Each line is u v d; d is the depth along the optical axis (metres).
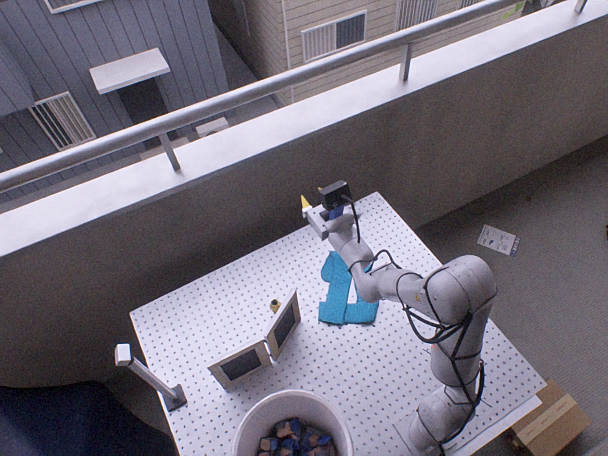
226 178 1.475
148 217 1.433
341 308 1.441
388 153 1.824
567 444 1.836
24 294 1.418
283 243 1.619
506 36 1.760
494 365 1.332
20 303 1.438
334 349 1.393
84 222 1.305
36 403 1.614
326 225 1.025
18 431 1.463
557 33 1.758
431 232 2.481
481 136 2.092
